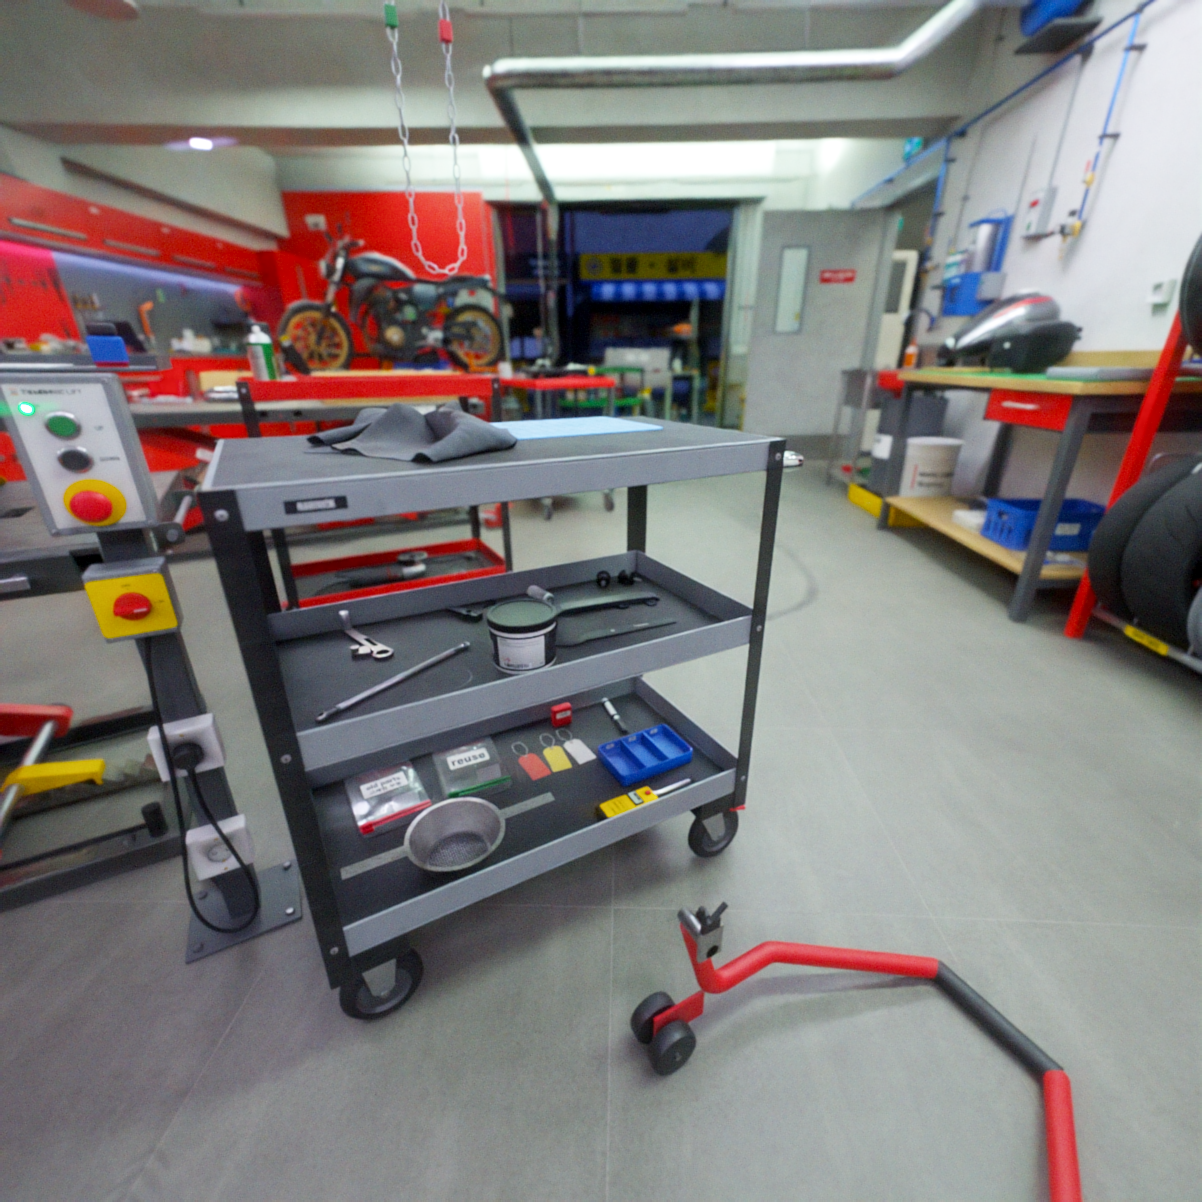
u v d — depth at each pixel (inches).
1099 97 110.19
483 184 254.69
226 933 42.81
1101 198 108.85
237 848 40.66
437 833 40.56
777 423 223.54
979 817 53.46
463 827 41.30
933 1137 32.05
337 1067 35.11
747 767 44.72
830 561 118.86
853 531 138.75
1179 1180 30.74
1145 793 56.52
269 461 28.23
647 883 46.77
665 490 181.68
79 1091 34.37
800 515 152.74
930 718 67.78
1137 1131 32.51
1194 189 91.75
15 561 36.50
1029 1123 32.70
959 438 151.38
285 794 27.87
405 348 213.24
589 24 148.49
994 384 95.24
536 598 46.48
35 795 54.56
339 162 282.48
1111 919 44.13
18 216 161.82
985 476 140.47
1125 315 103.01
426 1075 34.66
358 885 37.23
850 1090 33.94
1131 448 76.96
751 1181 30.33
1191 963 41.15
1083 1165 31.15
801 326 210.44
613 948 41.74
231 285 261.53
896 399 146.58
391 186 284.24
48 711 61.43
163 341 223.55
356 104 156.02
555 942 42.18
